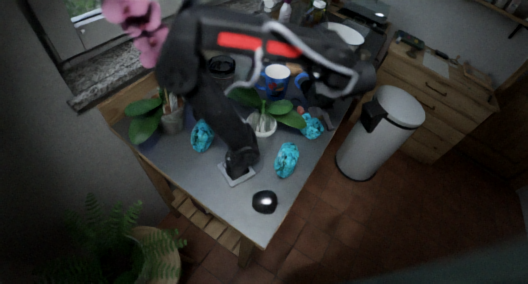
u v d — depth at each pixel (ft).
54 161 1.710
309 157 2.219
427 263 4.379
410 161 6.233
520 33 3.980
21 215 1.606
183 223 4.204
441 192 5.693
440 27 4.906
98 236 1.602
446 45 5.075
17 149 1.385
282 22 1.028
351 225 4.739
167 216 4.226
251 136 1.603
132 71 1.931
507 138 5.742
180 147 2.045
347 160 5.241
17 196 1.516
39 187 1.671
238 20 0.884
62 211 2.001
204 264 3.809
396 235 4.721
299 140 2.334
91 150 2.032
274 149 2.211
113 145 2.270
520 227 5.324
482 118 4.340
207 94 1.129
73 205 2.104
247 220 1.732
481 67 4.878
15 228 1.594
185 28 0.778
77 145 1.861
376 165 4.894
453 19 4.631
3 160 1.321
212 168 1.969
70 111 1.655
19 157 1.421
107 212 2.654
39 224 1.806
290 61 1.077
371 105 3.964
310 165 2.161
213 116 1.268
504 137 5.782
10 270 1.544
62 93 1.526
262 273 3.879
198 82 1.066
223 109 1.249
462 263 0.316
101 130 2.038
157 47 1.353
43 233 1.884
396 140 4.137
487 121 5.839
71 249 2.324
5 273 1.462
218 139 2.175
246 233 1.667
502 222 5.347
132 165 2.705
